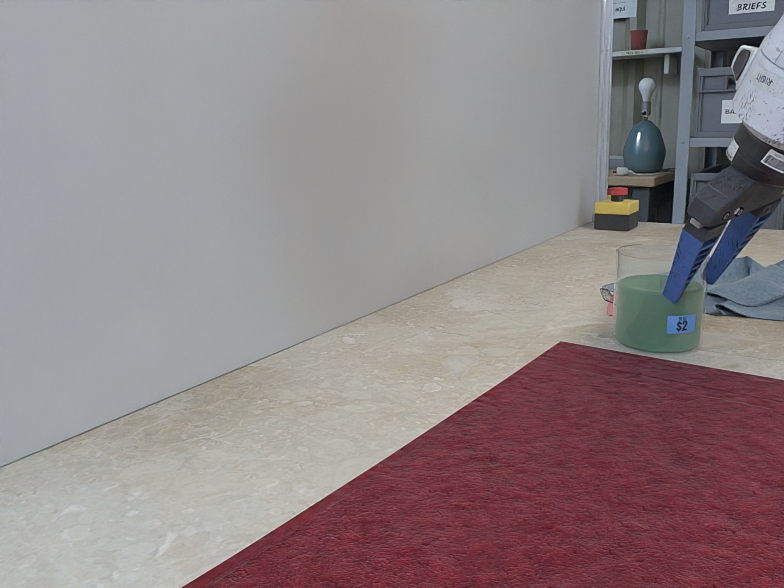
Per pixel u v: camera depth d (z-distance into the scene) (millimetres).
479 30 926
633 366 582
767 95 458
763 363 587
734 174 505
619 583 311
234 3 571
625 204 1268
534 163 1131
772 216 2000
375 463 442
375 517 374
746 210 525
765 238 1163
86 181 480
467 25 898
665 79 2560
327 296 720
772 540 336
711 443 440
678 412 489
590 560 329
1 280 438
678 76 2530
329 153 696
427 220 870
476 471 419
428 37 824
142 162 516
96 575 336
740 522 353
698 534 345
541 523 362
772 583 305
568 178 1270
